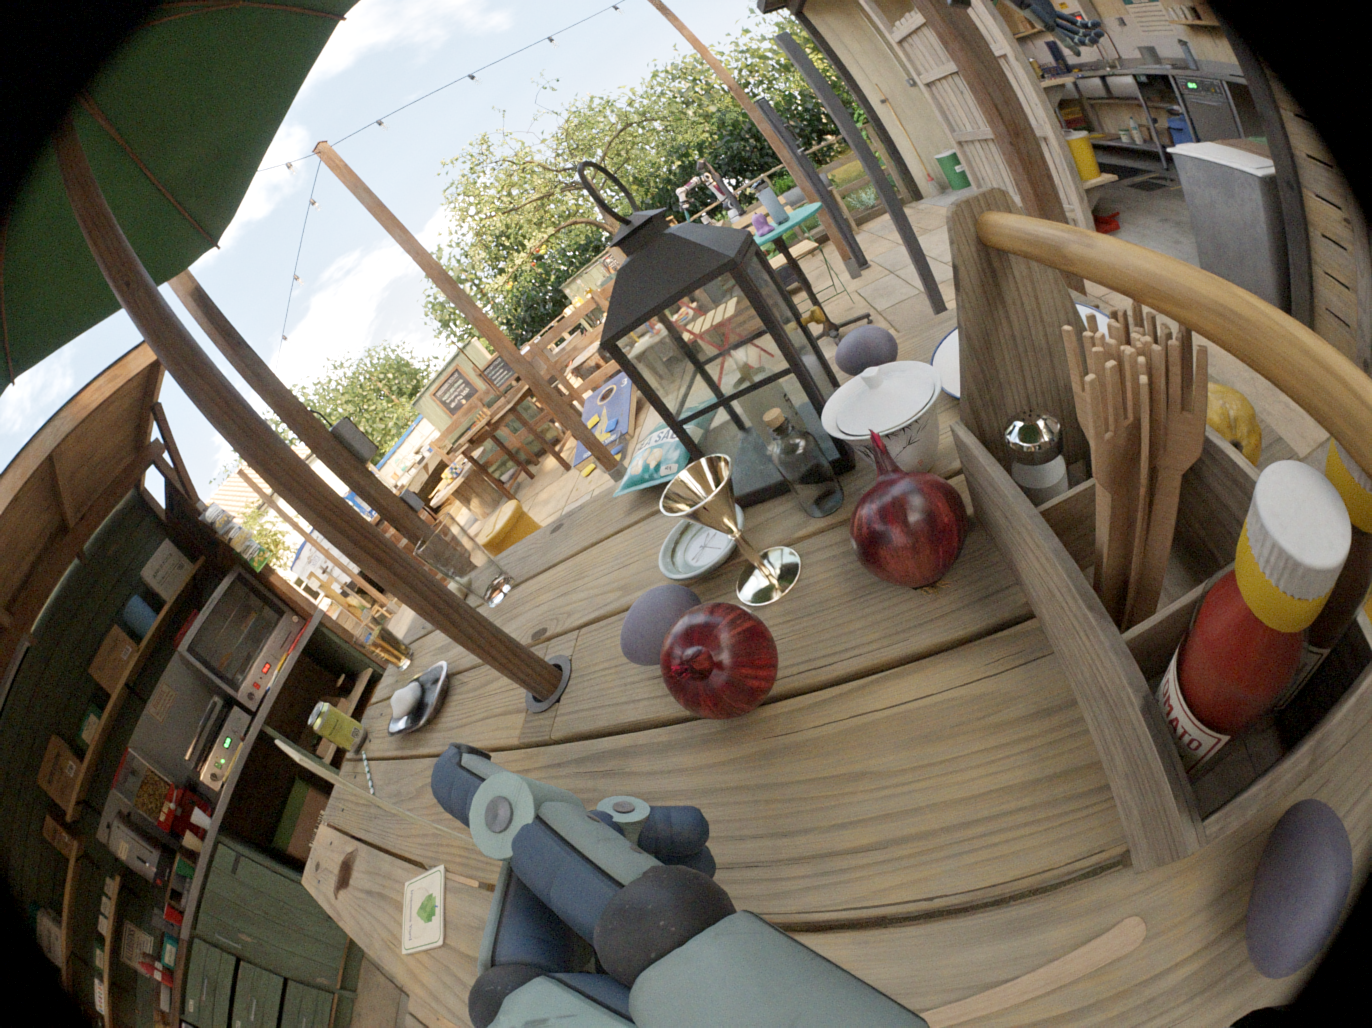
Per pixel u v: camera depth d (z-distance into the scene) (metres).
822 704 0.269
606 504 0.689
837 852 0.200
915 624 0.263
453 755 0.071
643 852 0.056
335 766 1.767
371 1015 0.964
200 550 1.644
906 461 0.313
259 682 1.539
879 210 3.805
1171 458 0.094
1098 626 0.123
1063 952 0.096
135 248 0.399
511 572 0.758
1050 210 0.533
